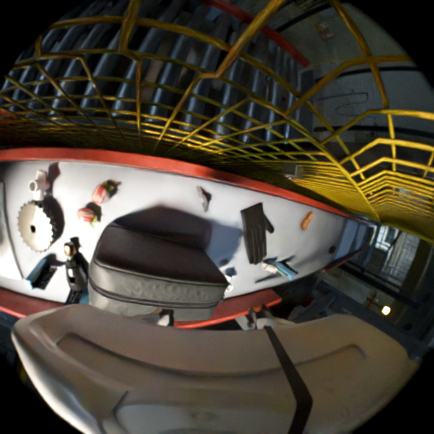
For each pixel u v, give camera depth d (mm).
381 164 135
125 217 340
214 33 396
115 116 390
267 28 420
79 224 287
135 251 244
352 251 1512
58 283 277
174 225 402
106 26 191
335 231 930
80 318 56
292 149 298
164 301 229
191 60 952
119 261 199
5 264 153
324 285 1026
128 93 379
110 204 315
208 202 427
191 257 327
